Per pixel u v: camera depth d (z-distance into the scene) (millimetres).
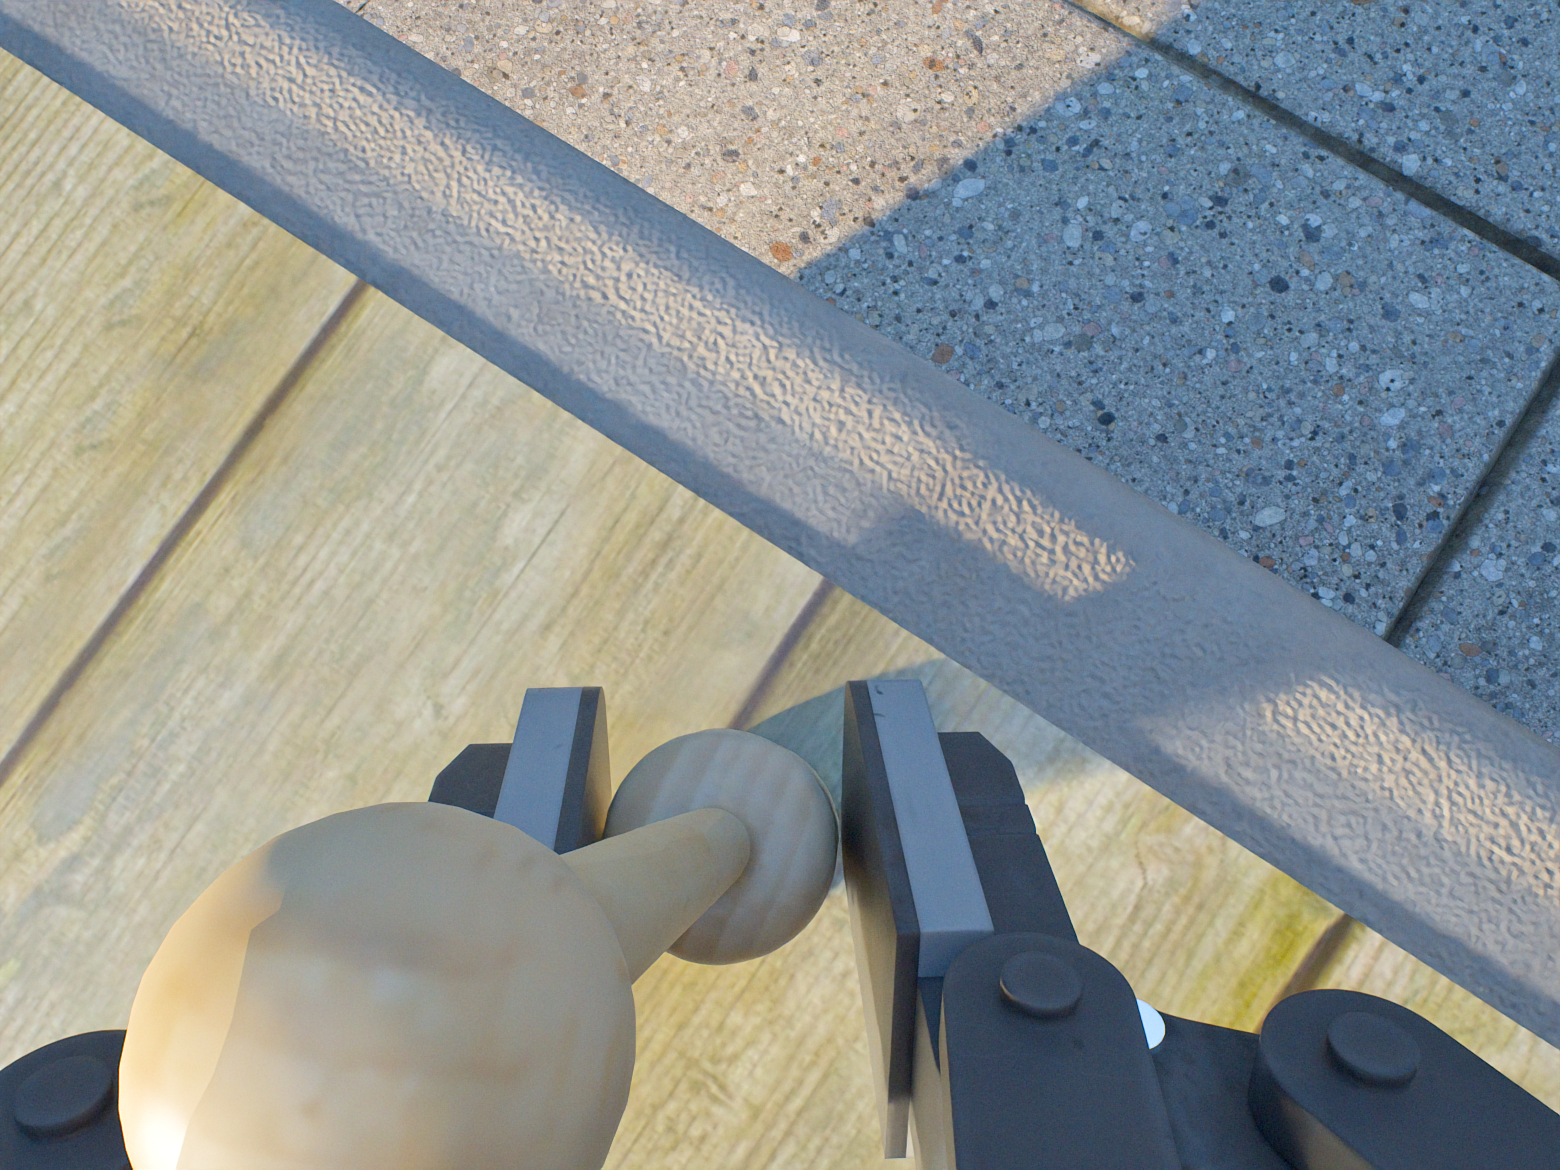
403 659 141
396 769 139
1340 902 134
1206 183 717
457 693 140
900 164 728
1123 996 80
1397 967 131
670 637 140
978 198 723
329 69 156
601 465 143
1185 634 139
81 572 145
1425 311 698
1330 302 702
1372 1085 73
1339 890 134
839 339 148
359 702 141
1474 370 692
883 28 742
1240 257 709
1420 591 684
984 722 137
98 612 144
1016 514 142
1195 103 724
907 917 88
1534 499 680
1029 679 139
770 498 144
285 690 141
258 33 157
